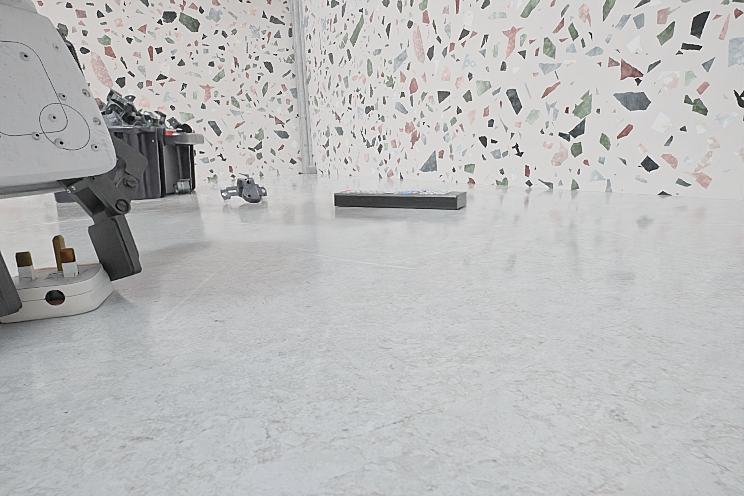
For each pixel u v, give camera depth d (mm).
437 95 1075
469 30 967
